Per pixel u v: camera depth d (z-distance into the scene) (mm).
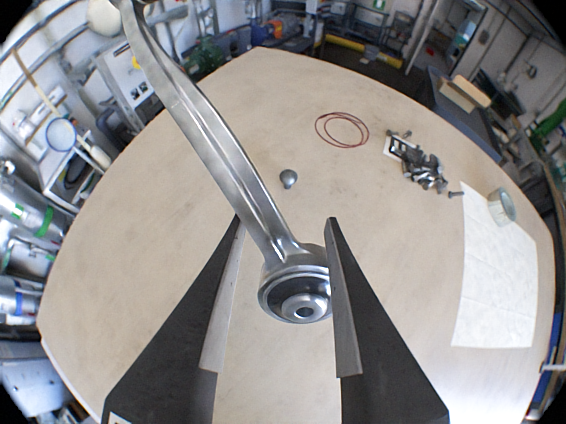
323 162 387
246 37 1123
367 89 522
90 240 295
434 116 510
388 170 390
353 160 394
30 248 492
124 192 343
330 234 84
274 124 425
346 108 466
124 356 217
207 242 314
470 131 531
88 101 686
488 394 159
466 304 274
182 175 363
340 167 384
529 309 239
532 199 964
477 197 384
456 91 624
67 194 546
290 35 1478
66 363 168
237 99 462
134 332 240
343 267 67
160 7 659
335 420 198
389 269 307
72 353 186
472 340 239
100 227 309
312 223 335
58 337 189
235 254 76
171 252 303
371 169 387
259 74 521
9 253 326
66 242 285
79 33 307
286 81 506
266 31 1200
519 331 218
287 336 262
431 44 4288
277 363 244
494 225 353
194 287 56
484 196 389
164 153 385
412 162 372
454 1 2096
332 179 371
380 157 403
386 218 345
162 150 388
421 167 354
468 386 190
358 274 63
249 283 292
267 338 259
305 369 241
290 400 217
